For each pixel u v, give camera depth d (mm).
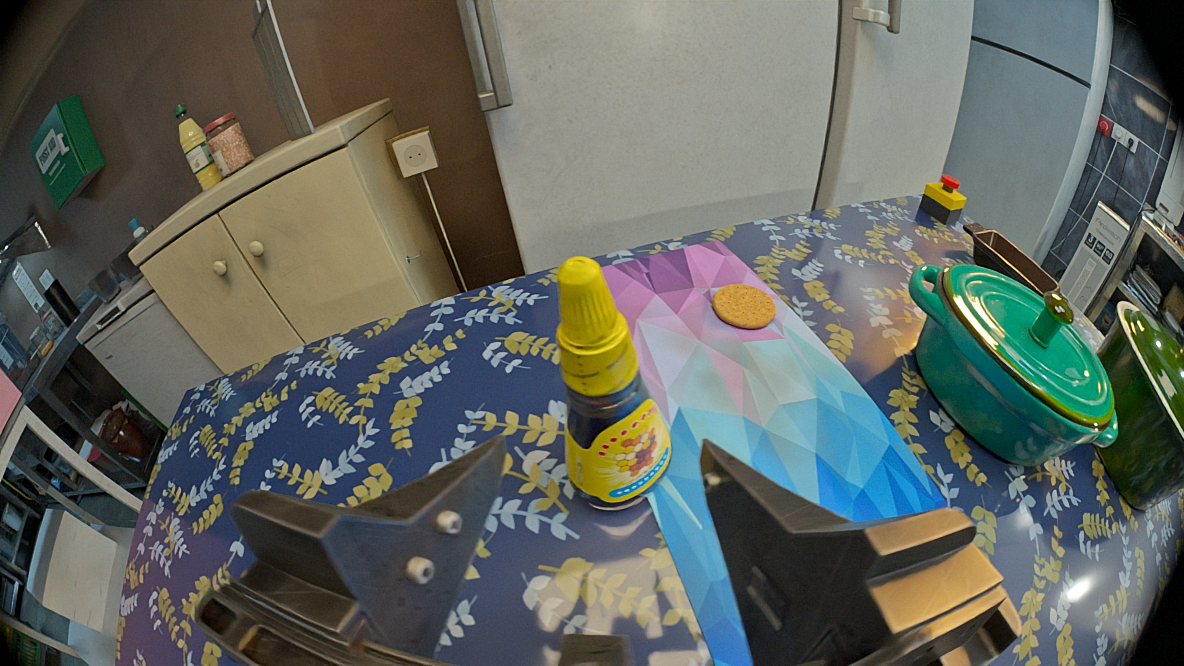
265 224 511
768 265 404
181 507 248
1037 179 681
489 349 366
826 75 508
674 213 675
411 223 798
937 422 222
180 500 255
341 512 53
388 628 55
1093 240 476
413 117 986
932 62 483
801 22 431
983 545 139
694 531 214
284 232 535
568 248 678
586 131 532
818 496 211
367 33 758
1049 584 83
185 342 619
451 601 81
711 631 166
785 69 497
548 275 443
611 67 466
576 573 208
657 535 219
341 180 513
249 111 769
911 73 509
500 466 117
